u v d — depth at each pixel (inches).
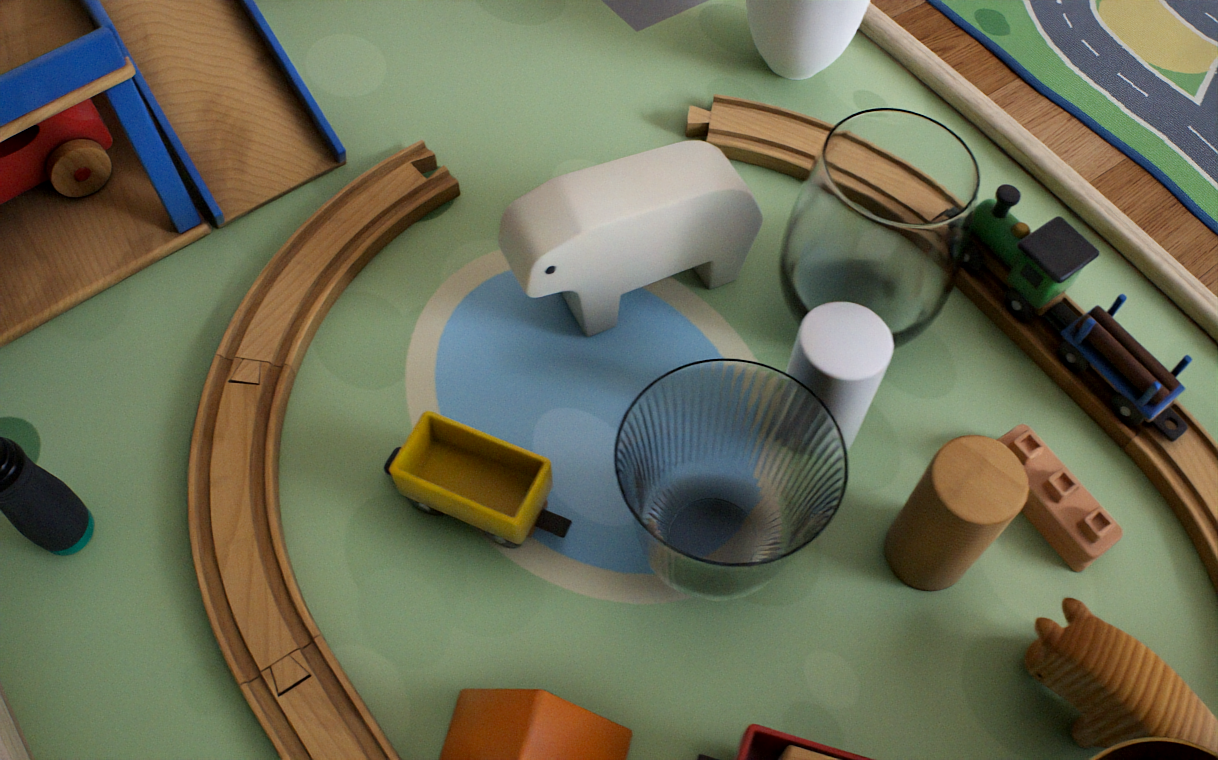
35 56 16.79
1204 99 54.53
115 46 16.27
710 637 17.39
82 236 20.43
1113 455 19.54
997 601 17.95
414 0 24.86
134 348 19.53
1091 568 18.35
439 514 17.91
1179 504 18.74
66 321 19.75
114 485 18.08
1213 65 56.09
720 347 20.24
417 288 20.55
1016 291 20.10
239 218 21.22
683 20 24.92
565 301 20.58
